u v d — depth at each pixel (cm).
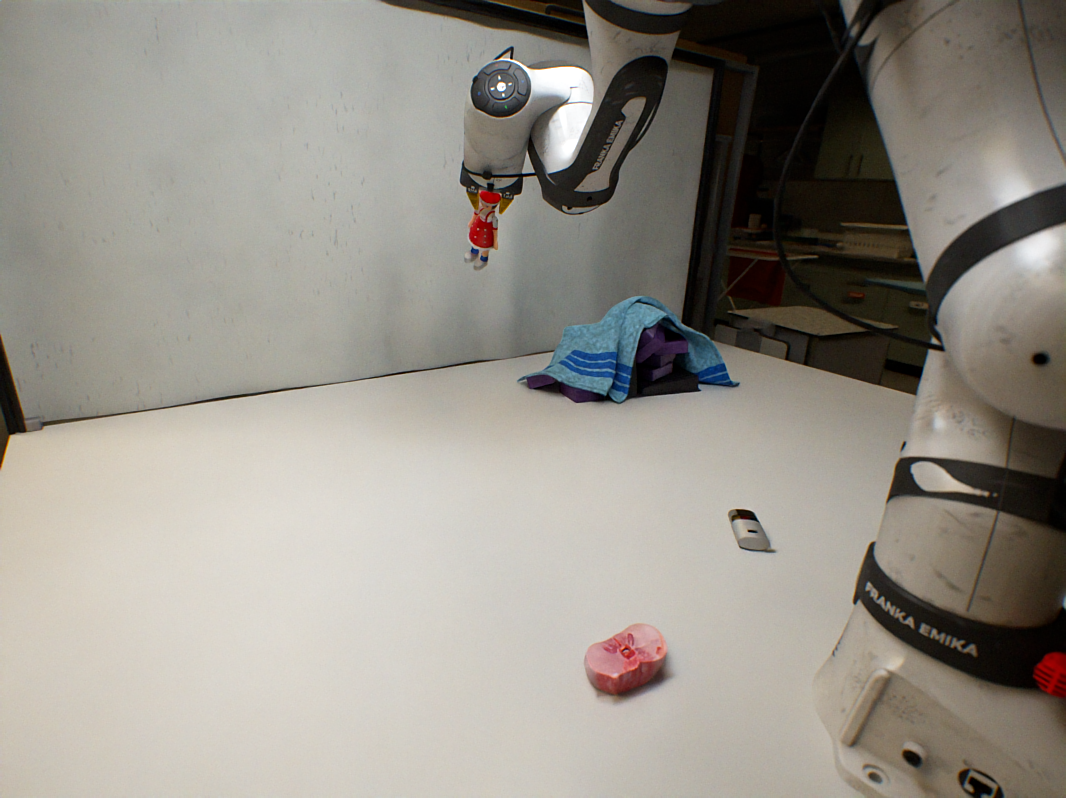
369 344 122.3
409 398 113.5
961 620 37.6
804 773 42.5
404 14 107.5
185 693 46.8
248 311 107.8
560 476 85.1
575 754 43.1
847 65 531.3
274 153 102.3
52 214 88.0
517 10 116.1
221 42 93.4
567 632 55.0
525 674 50.1
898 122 34.4
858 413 116.1
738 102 196.5
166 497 75.0
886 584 41.2
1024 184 28.9
